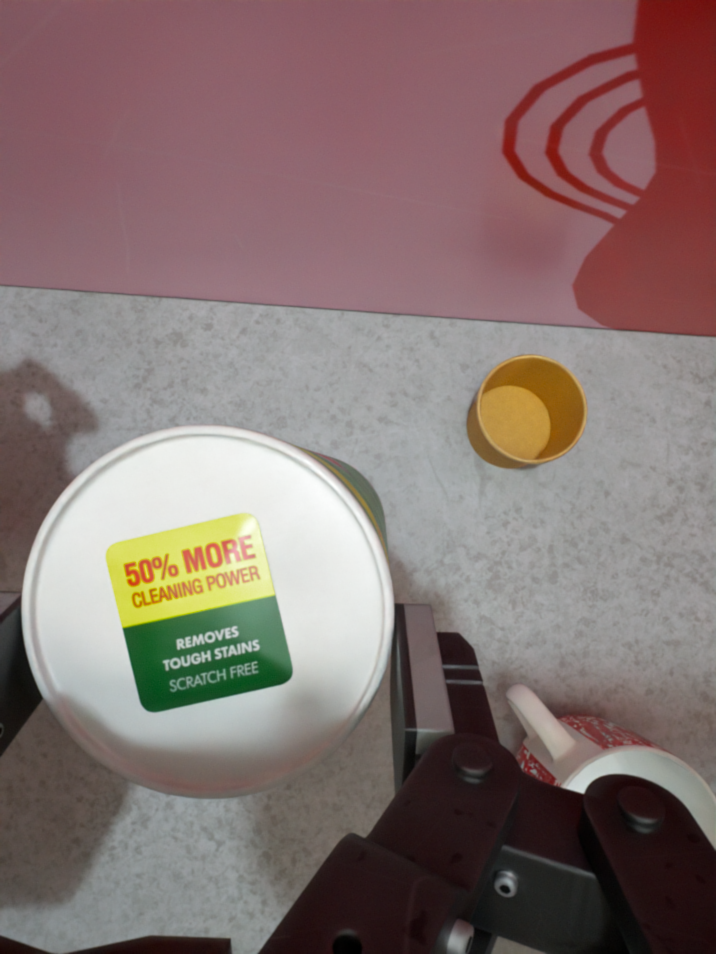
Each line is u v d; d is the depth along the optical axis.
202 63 0.216
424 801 0.075
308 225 0.316
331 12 0.192
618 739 0.313
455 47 0.202
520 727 0.393
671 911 0.063
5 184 0.298
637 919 0.062
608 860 0.068
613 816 0.073
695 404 0.418
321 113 0.236
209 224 0.322
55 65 0.221
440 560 0.403
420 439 0.411
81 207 0.314
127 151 0.267
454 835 0.070
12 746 0.386
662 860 0.068
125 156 0.270
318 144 0.254
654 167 0.254
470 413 0.403
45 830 0.381
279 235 0.328
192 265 0.369
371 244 0.331
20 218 0.329
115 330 0.415
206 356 0.414
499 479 0.409
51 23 0.203
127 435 0.408
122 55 0.214
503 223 0.302
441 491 0.408
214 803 0.384
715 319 0.396
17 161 0.279
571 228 0.303
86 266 0.380
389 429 0.412
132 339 0.415
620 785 0.078
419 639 0.108
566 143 0.243
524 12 0.188
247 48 0.208
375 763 0.389
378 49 0.205
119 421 0.409
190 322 0.417
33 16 0.201
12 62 0.221
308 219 0.311
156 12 0.196
